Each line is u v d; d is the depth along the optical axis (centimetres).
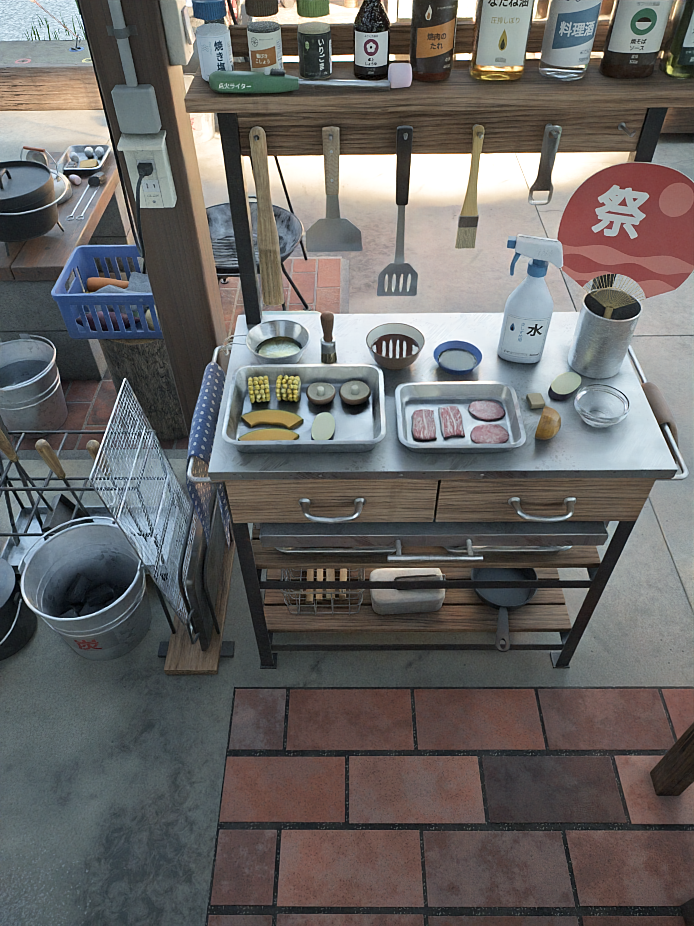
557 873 135.7
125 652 168.9
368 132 113.0
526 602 160.0
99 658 167.1
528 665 166.1
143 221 134.0
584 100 94.8
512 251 296.9
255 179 115.2
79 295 180.6
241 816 143.6
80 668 167.1
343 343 135.6
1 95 409.0
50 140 384.8
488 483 115.7
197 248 138.3
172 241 137.1
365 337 136.8
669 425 127.1
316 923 130.5
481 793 146.1
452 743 153.3
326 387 123.7
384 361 125.4
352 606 164.1
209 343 155.3
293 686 163.2
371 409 121.7
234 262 252.7
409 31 102.4
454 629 159.9
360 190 338.0
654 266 118.8
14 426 215.4
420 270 287.5
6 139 386.6
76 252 196.4
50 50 424.7
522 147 114.6
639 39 93.9
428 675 164.7
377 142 114.1
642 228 117.6
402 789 146.8
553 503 119.4
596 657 167.3
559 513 121.4
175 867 137.6
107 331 189.9
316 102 95.2
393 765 150.3
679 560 186.3
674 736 153.9
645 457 113.4
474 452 114.5
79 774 150.1
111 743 154.6
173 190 128.1
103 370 240.6
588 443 115.8
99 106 413.2
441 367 127.8
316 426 117.4
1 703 161.4
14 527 184.4
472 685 162.8
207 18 92.0
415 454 114.6
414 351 128.2
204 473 145.1
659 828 141.1
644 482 115.3
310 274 284.4
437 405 122.2
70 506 185.0
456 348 131.9
